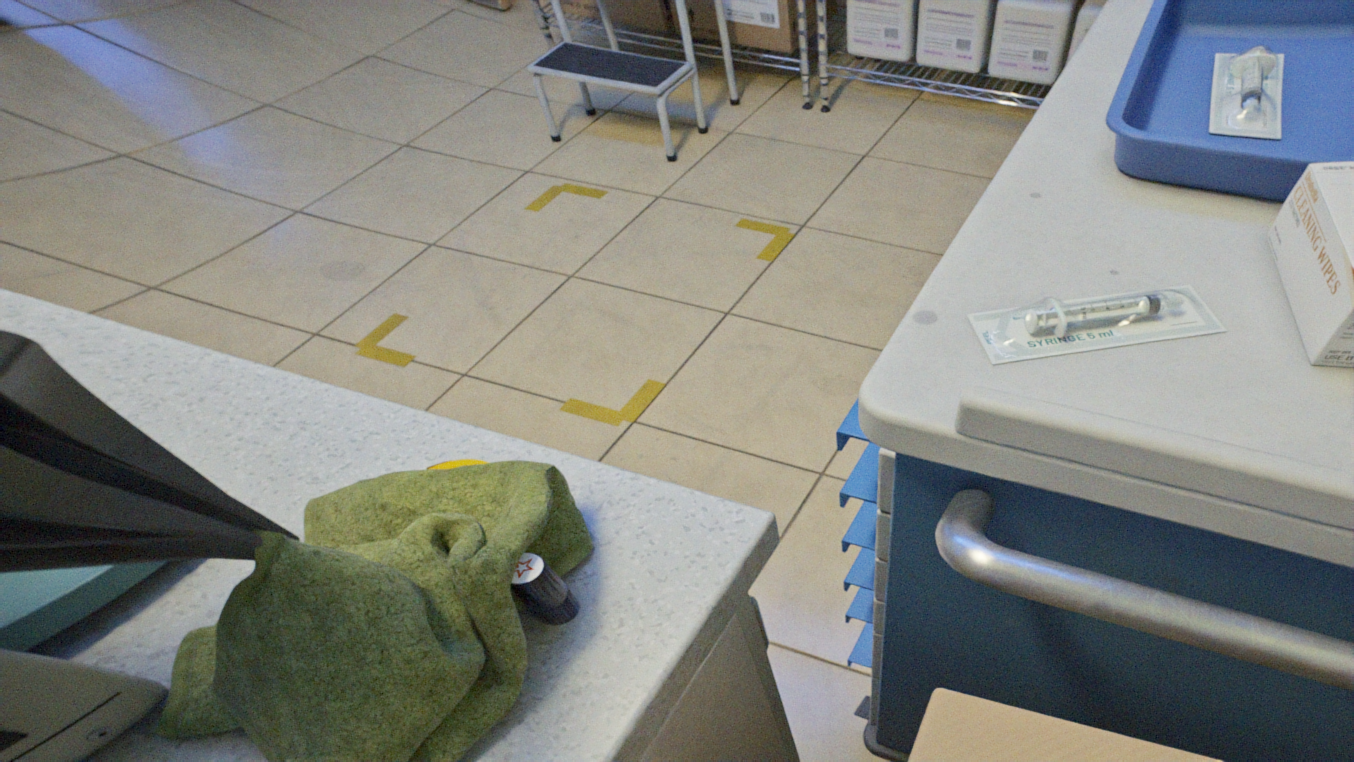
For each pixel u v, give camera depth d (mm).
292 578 312
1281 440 387
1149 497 384
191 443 474
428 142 2338
